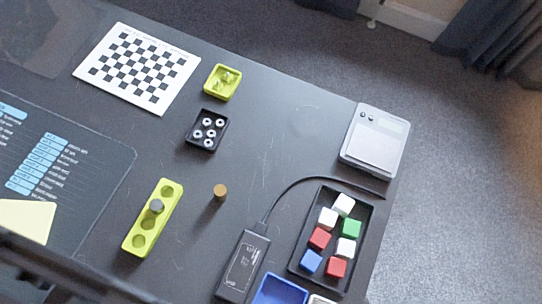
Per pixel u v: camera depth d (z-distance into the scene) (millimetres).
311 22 1788
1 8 732
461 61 1737
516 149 1604
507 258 1403
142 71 699
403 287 1325
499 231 1444
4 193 585
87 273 274
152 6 1738
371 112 690
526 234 1449
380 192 648
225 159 647
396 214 1434
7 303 254
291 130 682
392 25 1822
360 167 645
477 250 1405
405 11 1736
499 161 1572
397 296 1310
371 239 613
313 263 560
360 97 1638
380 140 663
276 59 1679
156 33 742
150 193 610
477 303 1325
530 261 1406
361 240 602
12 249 282
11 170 601
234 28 1729
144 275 559
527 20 1433
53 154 618
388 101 1643
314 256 565
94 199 594
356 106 716
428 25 1743
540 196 1522
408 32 1819
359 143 657
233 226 601
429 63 1753
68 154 620
